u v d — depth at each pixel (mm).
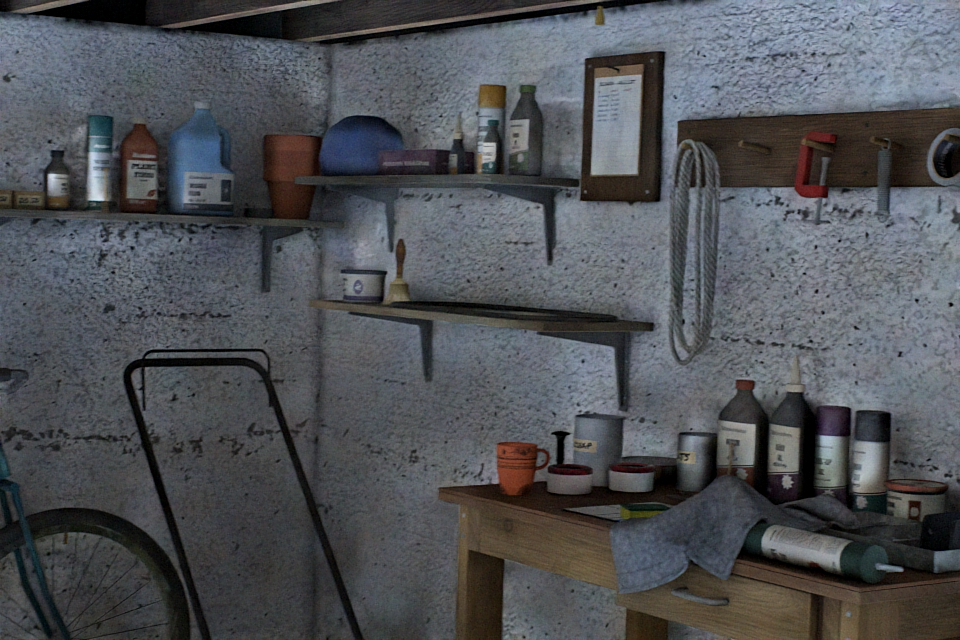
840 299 3587
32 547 4325
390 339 4939
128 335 4913
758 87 3772
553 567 3413
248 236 5098
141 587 4551
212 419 5067
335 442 5167
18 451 4752
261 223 4833
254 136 5095
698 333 3791
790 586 2862
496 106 4362
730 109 3841
